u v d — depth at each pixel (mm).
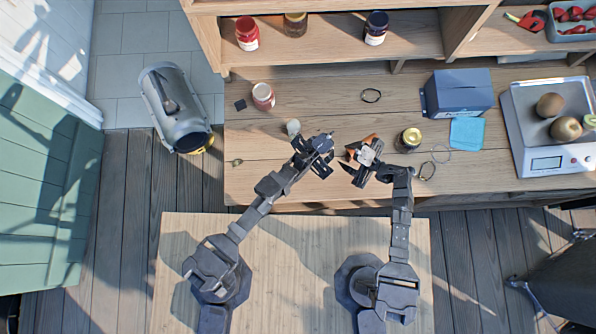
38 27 1885
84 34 2306
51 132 1746
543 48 1192
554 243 2083
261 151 1274
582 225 2105
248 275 1276
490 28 1209
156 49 2359
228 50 1192
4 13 1662
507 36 1202
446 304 2012
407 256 886
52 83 1805
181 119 1857
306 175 1255
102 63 2338
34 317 2002
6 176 1495
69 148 1886
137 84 2305
